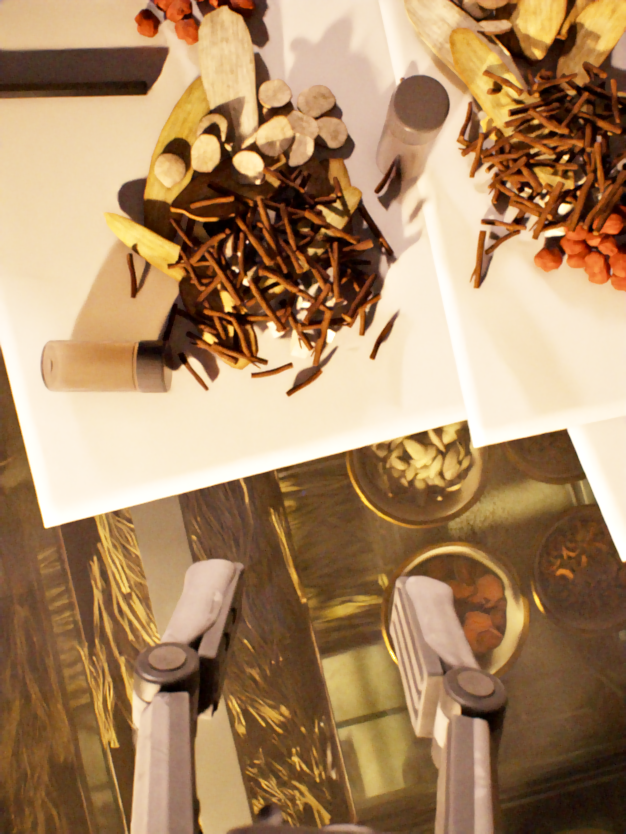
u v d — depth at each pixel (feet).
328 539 2.268
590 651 2.473
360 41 1.194
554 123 1.109
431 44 1.172
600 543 1.753
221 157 1.132
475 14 1.180
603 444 1.185
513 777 1.836
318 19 1.192
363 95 1.190
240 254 1.071
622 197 1.202
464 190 1.189
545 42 1.170
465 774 0.322
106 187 1.165
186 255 1.101
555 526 1.737
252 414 1.161
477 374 1.179
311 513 2.277
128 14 1.178
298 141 1.125
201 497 1.663
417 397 1.174
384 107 1.190
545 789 1.838
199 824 1.686
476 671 0.397
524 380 1.182
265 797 1.692
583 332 1.190
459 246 1.186
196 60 1.180
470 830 0.292
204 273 1.139
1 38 1.167
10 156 1.160
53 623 4.168
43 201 1.159
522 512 2.499
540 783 1.844
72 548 1.705
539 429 1.180
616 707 2.486
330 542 2.258
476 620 1.731
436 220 1.186
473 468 1.753
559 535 1.756
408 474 1.748
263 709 1.611
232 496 1.799
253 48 1.185
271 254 1.091
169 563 1.186
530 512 2.500
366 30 1.195
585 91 1.139
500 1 1.169
